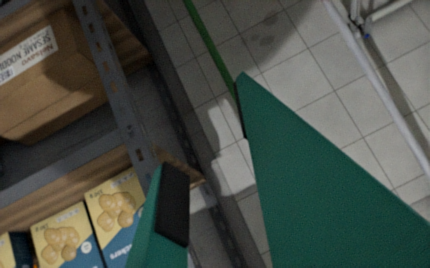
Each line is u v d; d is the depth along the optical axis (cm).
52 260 84.9
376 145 106.7
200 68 125.6
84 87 102.6
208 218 113.0
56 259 84.8
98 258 83.1
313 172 6.4
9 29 94.4
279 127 8.2
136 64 126.3
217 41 126.8
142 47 120.5
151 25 135.6
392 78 110.5
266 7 126.0
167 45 130.9
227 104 120.2
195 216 114.0
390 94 109.5
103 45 82.9
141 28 133.7
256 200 110.3
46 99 100.4
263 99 9.7
